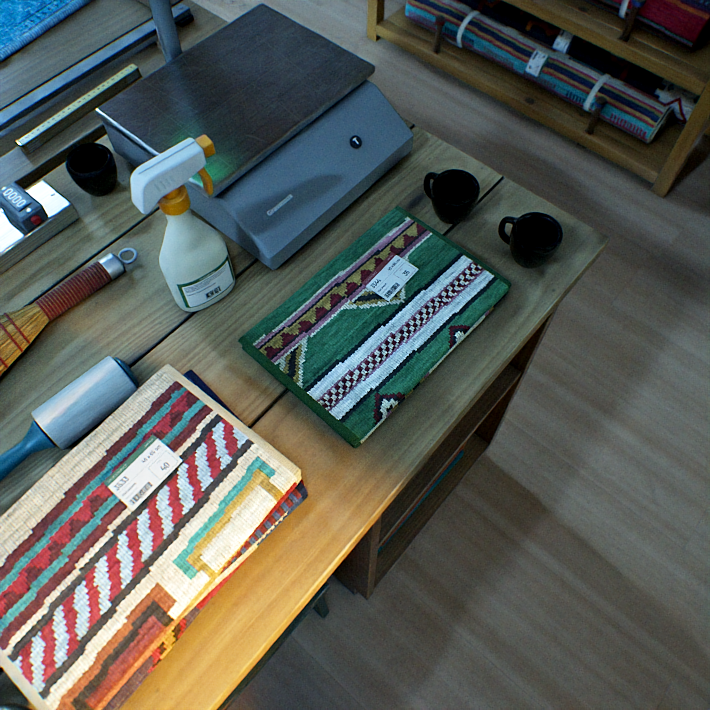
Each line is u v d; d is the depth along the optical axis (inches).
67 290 31.96
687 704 51.80
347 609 55.71
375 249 33.50
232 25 37.82
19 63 43.95
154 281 33.63
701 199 79.35
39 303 31.52
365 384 29.49
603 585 56.61
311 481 28.16
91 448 25.83
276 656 53.89
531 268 33.77
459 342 31.36
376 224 34.37
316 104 34.35
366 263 33.03
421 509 56.07
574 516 59.69
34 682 21.56
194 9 46.86
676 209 78.52
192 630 25.18
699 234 76.54
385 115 36.28
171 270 29.71
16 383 30.65
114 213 36.00
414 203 36.31
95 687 21.49
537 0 73.82
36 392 30.41
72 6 46.41
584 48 83.01
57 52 44.50
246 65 35.97
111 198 36.56
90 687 21.49
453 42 89.76
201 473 25.25
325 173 34.29
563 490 60.93
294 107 34.23
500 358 31.24
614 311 71.07
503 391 46.28
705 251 75.25
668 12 67.33
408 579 56.93
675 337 69.37
